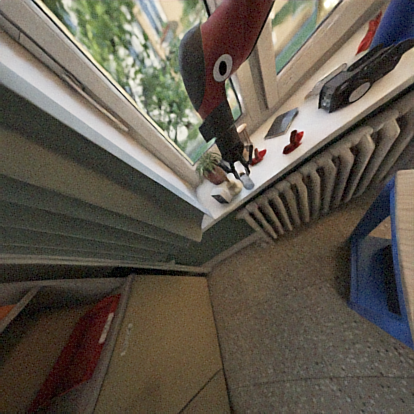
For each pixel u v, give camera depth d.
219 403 0.703
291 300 0.795
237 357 0.842
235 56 0.254
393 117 0.426
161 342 0.644
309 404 0.628
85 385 0.492
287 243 0.955
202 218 0.515
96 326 0.660
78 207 0.262
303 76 0.555
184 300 0.876
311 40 0.488
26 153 0.195
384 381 0.558
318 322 0.697
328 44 0.500
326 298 0.716
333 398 0.601
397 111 0.423
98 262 0.658
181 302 0.850
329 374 0.624
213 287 1.179
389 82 0.343
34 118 0.223
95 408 0.443
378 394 0.556
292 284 0.826
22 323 0.625
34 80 0.314
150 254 0.498
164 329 0.684
